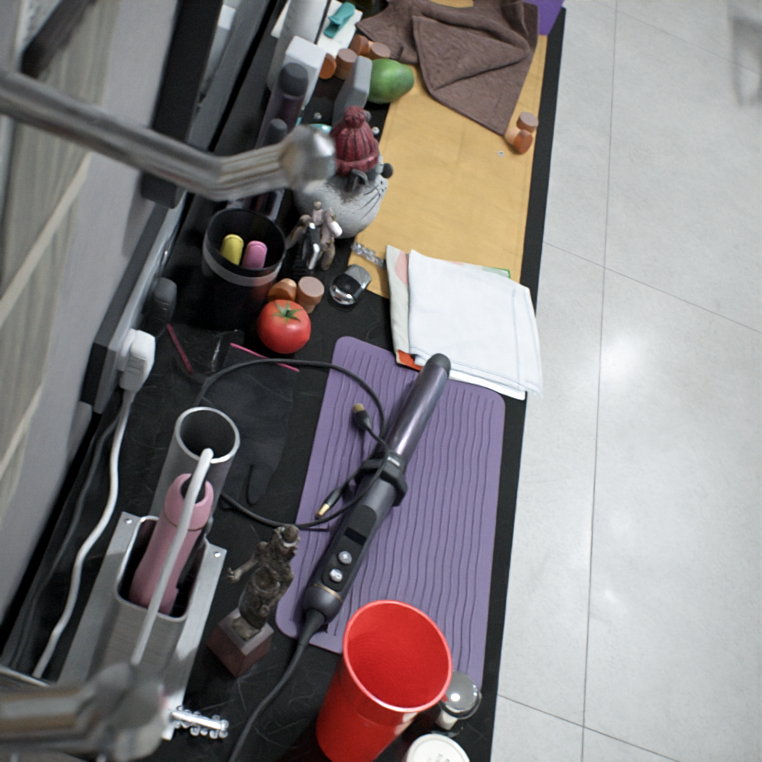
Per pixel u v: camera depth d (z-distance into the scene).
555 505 2.457
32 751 0.160
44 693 0.159
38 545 1.165
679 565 2.469
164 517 0.850
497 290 1.509
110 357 1.052
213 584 1.131
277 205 1.430
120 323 1.066
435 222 1.573
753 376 2.931
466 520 1.279
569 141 3.296
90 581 1.094
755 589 2.498
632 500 2.538
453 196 1.619
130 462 1.187
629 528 2.486
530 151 1.745
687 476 2.638
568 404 2.653
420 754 1.063
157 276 1.197
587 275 2.958
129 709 0.151
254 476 1.223
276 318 1.311
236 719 1.059
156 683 0.156
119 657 0.973
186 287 1.356
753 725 2.281
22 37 0.320
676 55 3.798
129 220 1.019
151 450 1.204
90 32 0.371
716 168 3.463
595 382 2.727
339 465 1.269
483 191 1.648
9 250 0.373
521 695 2.150
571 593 2.330
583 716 2.166
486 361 1.426
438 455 1.323
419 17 1.809
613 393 2.725
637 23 3.843
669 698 2.254
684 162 3.426
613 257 3.039
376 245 1.506
